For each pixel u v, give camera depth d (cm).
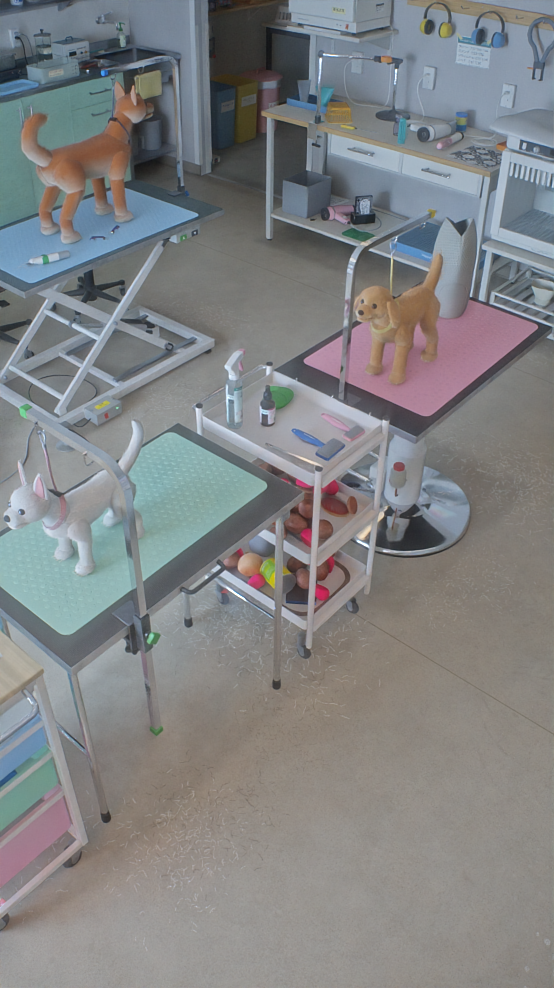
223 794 239.3
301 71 760.3
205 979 199.3
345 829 231.4
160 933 208.0
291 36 687.4
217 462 230.0
